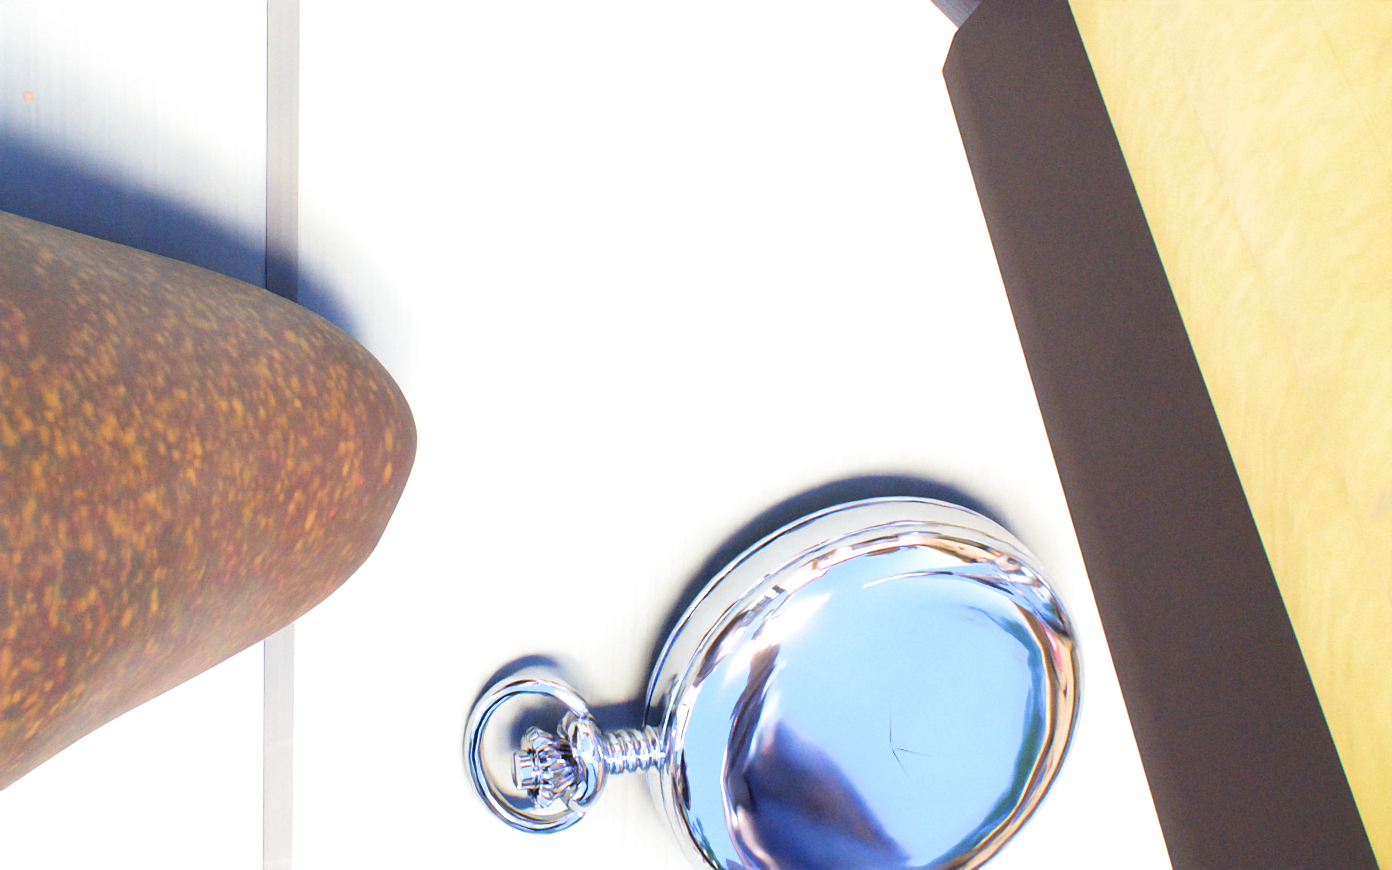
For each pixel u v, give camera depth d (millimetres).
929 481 404
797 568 387
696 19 370
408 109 363
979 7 54
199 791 386
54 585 301
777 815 396
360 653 386
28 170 351
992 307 398
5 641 298
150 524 312
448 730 394
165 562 315
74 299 315
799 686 390
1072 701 403
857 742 395
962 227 392
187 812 387
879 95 382
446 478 381
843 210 386
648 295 381
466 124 366
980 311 397
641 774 406
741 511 396
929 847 404
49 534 301
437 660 390
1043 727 402
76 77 349
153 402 316
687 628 392
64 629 303
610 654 398
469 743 394
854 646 390
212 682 381
